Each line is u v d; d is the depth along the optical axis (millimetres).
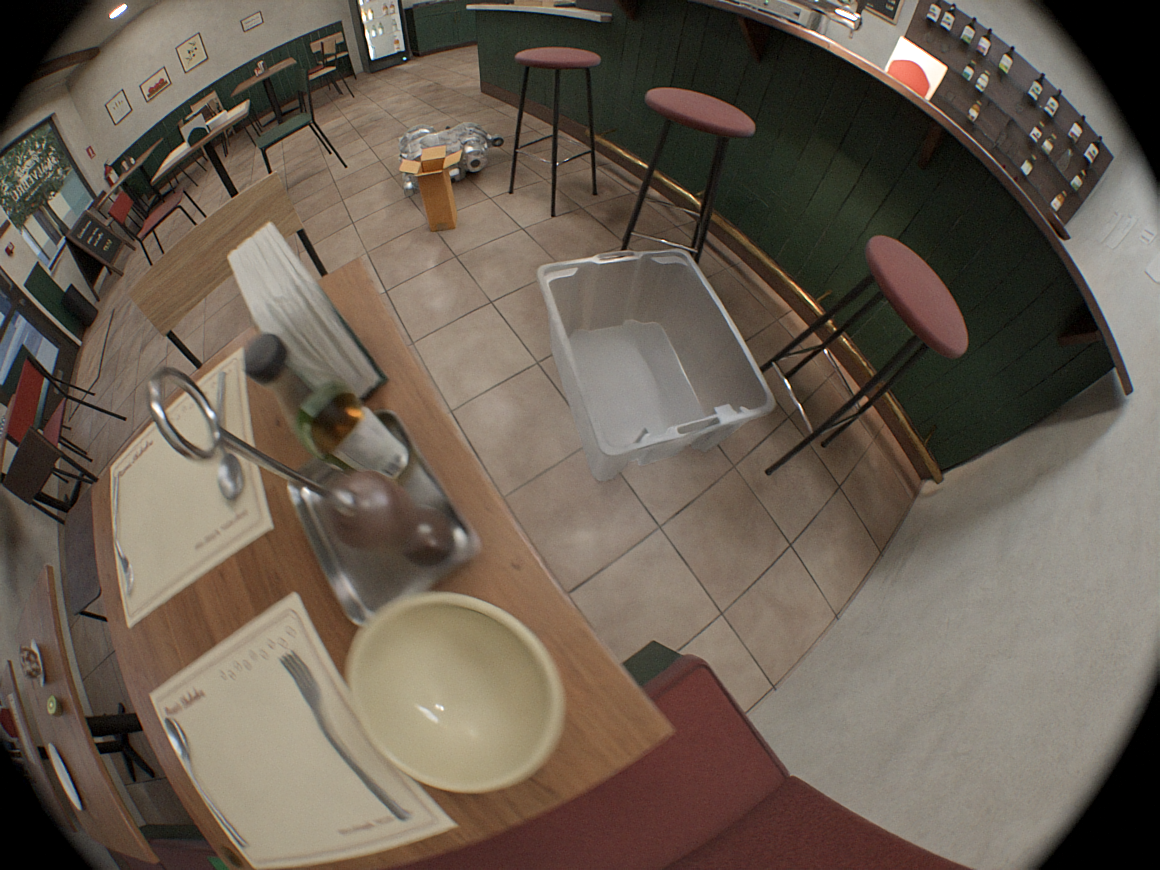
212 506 310
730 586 1013
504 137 1947
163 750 160
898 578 853
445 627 272
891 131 607
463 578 311
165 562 273
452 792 228
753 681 895
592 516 1083
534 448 1154
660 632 959
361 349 365
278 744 219
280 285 221
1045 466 445
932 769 231
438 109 2212
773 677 897
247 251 238
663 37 998
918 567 797
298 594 289
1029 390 561
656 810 422
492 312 1348
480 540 324
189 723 197
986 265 566
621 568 1028
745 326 1391
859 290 656
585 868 363
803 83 740
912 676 483
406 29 2931
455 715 250
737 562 1041
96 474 948
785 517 1099
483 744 229
